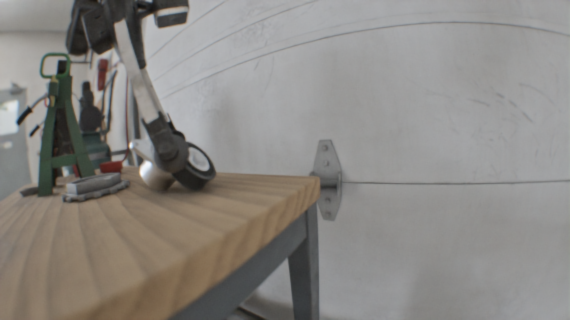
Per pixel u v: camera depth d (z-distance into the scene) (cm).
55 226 10.4
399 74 30.7
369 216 37.8
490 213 24.9
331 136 39.3
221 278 11.0
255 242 14.2
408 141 32.1
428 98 28.9
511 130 21.2
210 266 10.4
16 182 121.5
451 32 23.9
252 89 46.7
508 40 17.8
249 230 13.7
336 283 43.8
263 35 42.7
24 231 7.8
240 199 18.8
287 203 18.4
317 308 27.9
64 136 28.5
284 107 43.3
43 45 136.4
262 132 47.3
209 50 52.2
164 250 9.6
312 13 36.0
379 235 37.1
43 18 106.0
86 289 5.1
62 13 126.1
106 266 7.2
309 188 22.9
